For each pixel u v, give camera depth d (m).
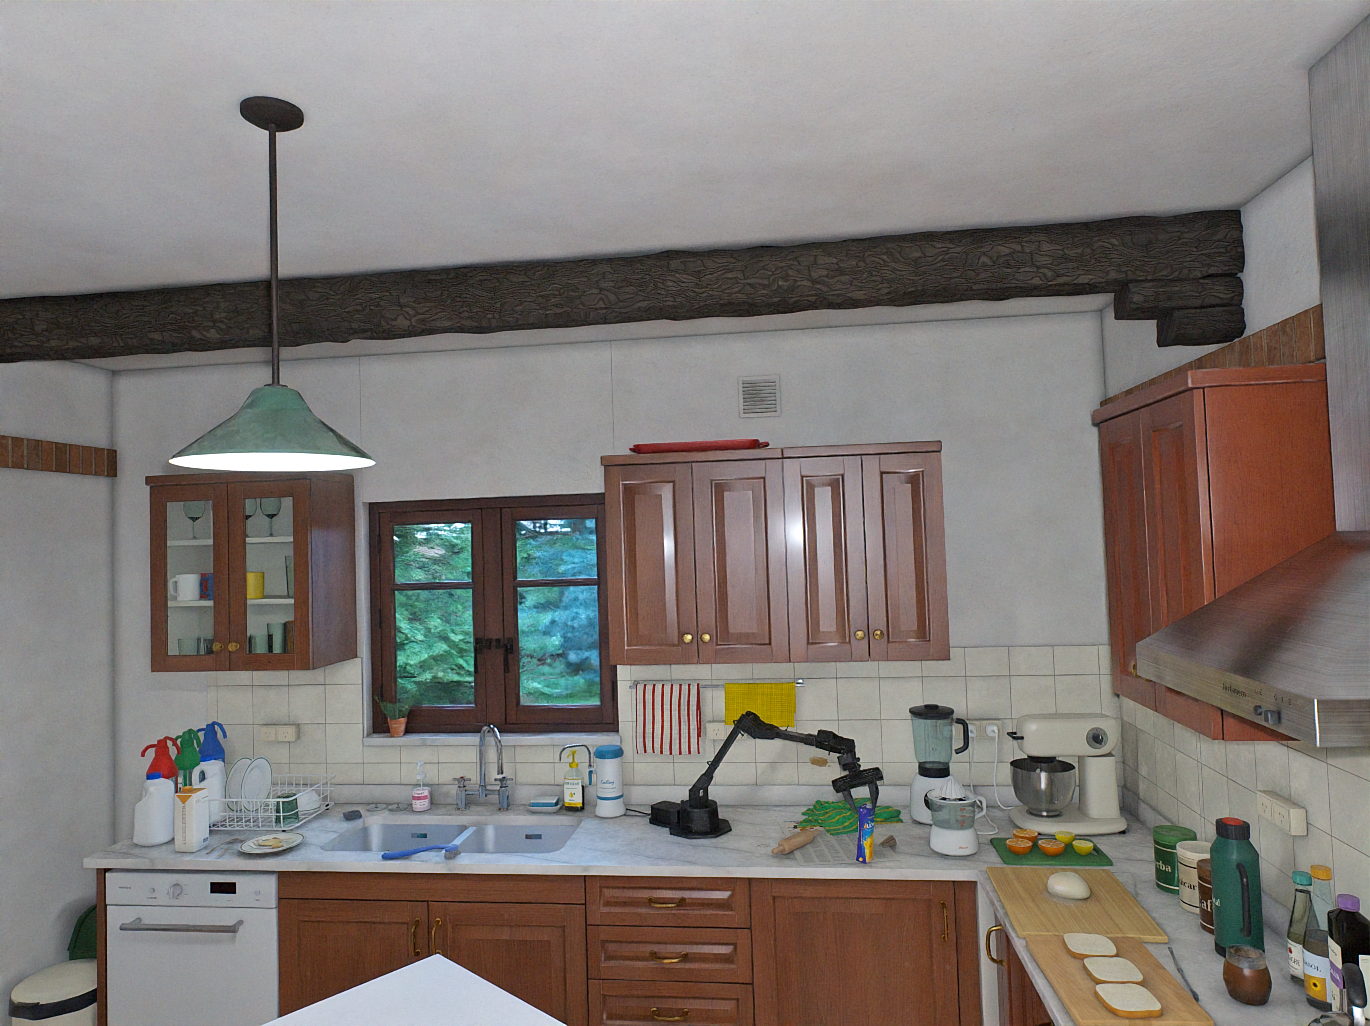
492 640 3.395
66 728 3.295
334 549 3.268
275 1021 1.789
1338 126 1.414
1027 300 2.937
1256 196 2.062
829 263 2.252
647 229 2.154
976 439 3.150
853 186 1.930
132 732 3.512
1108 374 3.064
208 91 1.449
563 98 1.509
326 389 3.463
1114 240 2.165
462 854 2.770
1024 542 3.117
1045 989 1.844
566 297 2.325
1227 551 1.672
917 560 2.842
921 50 1.395
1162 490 1.864
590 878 2.681
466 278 2.376
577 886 2.685
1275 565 1.516
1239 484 1.674
